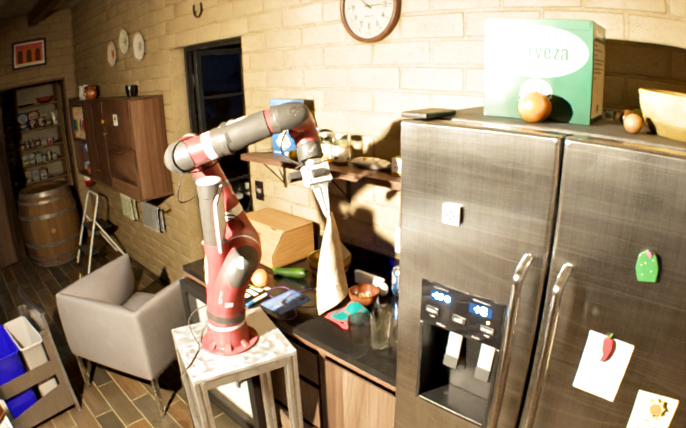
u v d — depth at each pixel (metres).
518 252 0.960
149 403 2.636
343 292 1.572
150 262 4.444
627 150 0.748
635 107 1.284
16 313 3.616
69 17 4.661
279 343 1.640
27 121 6.275
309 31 2.169
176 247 3.880
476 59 1.631
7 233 4.584
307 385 1.843
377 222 2.190
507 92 1.067
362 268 2.303
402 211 1.156
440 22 1.685
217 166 1.629
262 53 2.451
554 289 0.862
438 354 1.312
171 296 2.560
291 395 1.644
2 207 4.488
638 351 0.810
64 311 2.483
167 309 2.524
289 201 2.617
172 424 2.470
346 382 1.654
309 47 2.201
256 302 1.998
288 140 2.245
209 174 1.614
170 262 4.061
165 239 4.016
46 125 6.658
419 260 1.158
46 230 4.440
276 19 2.306
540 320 0.990
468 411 1.197
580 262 0.866
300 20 2.191
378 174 1.871
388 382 1.494
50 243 4.501
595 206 0.818
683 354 0.737
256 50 2.484
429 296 1.161
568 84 0.966
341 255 1.613
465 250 1.055
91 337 2.457
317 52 2.171
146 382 2.835
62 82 4.861
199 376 1.453
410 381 1.291
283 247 2.311
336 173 1.952
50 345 2.342
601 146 0.781
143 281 4.294
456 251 1.073
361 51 1.987
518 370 1.029
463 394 1.267
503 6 1.495
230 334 1.581
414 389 1.288
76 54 4.787
